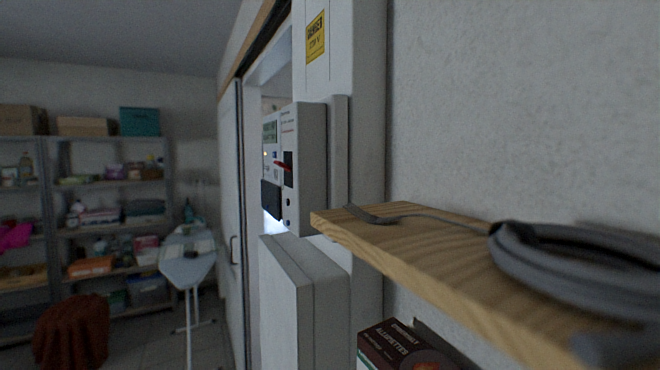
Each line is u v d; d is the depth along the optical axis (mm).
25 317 2499
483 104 281
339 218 298
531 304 135
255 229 1652
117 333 2432
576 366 101
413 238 232
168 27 1775
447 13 315
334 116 386
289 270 431
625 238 171
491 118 274
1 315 2408
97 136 2411
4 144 2392
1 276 2381
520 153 251
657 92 176
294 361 401
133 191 2844
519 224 191
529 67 242
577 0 211
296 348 390
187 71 2816
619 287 119
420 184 365
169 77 2908
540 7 232
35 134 2243
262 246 562
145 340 2340
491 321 130
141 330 2467
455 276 164
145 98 2827
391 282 429
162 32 1852
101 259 2530
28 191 2191
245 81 1472
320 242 512
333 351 417
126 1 1458
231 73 1501
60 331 1886
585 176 211
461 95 304
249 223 1632
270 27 930
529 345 115
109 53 2265
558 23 222
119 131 2750
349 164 405
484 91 279
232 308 2131
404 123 387
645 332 115
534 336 114
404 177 393
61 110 2542
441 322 343
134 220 2621
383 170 426
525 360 117
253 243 1653
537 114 238
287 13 814
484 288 150
